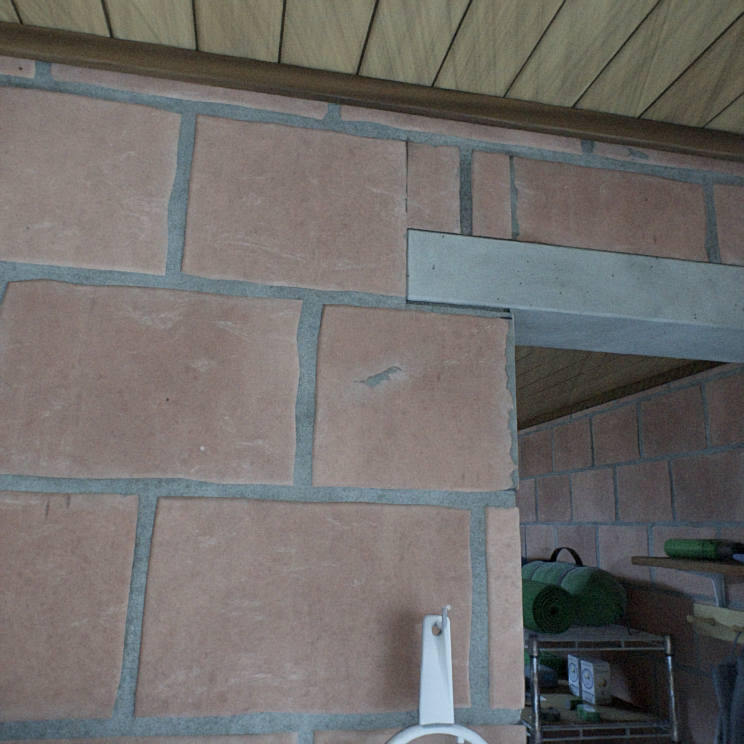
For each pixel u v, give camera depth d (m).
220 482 0.599
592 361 1.877
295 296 0.652
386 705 0.582
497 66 0.688
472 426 0.655
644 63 0.679
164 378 0.610
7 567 0.550
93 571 0.562
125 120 0.658
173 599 0.568
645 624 2.005
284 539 0.597
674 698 1.821
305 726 0.568
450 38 0.650
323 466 0.619
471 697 0.600
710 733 1.708
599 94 0.729
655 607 1.964
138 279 0.628
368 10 0.619
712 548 1.595
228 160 0.670
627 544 2.124
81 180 0.635
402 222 0.693
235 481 0.601
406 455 0.636
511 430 0.662
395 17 0.626
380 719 0.581
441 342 0.669
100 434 0.588
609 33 0.639
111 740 0.536
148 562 0.572
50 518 0.565
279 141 0.686
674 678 1.834
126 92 0.667
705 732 1.726
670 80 0.704
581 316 0.718
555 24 0.630
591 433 2.388
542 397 2.404
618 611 1.911
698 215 0.769
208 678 0.559
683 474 1.878
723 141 0.781
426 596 0.610
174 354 0.616
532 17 0.621
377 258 0.678
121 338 0.610
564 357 1.840
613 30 0.635
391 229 0.688
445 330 0.673
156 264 0.631
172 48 0.670
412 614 0.604
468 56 0.675
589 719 1.803
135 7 0.624
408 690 0.588
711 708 1.711
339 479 0.619
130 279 0.626
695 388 1.853
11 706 0.529
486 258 0.701
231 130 0.679
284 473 0.611
